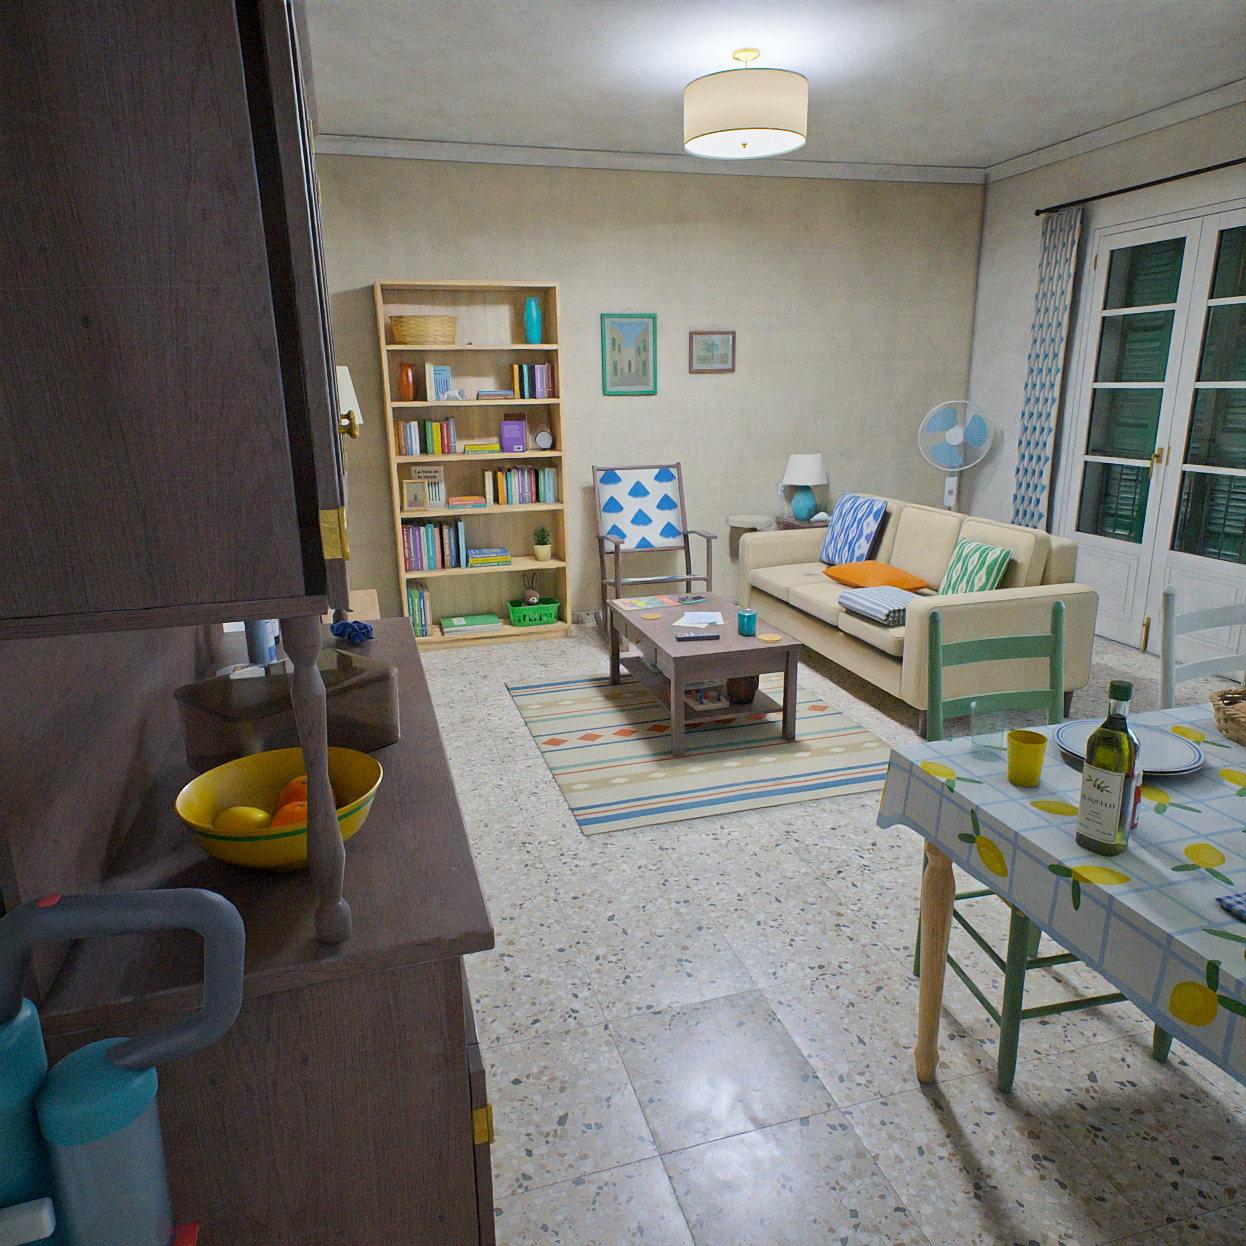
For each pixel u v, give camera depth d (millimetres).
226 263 844
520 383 5227
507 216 5055
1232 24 3472
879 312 5827
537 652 5158
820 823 3146
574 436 5459
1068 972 2364
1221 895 1346
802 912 2631
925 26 3363
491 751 3798
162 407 858
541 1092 1993
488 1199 1189
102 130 795
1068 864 1431
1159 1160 1816
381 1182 1133
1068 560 3974
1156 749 1820
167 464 870
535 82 3884
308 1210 1113
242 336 862
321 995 1049
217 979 765
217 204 831
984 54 3678
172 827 1332
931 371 6035
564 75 3801
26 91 775
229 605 917
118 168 804
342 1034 1069
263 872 1195
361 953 1033
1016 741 1679
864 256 5706
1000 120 4648
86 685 1195
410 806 1380
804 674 4703
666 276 5384
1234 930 1264
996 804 1629
